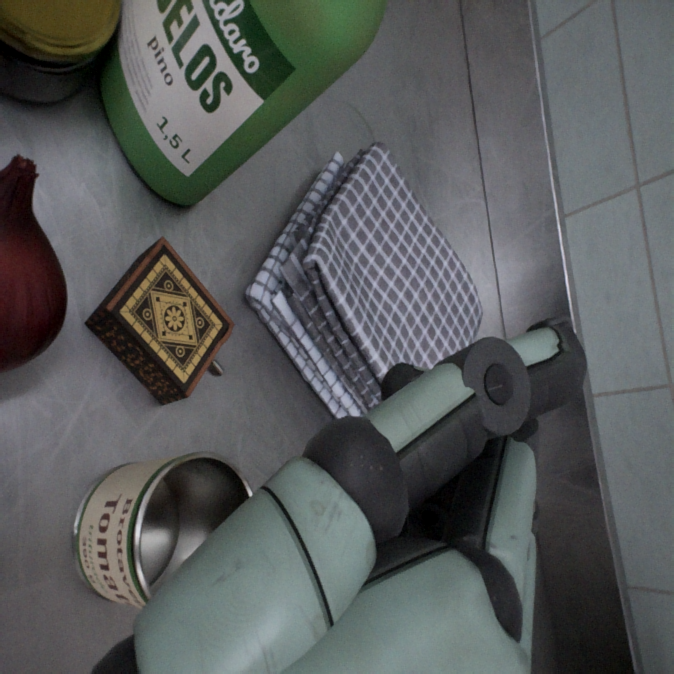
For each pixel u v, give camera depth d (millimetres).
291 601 90
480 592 101
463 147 655
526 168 629
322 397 477
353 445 107
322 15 266
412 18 625
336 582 95
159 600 94
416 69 619
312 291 422
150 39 336
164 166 384
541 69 620
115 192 397
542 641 627
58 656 343
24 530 340
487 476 127
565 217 615
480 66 667
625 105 567
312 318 427
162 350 359
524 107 628
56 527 350
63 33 333
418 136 608
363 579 99
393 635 92
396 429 112
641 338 567
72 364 366
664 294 550
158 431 394
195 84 325
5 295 287
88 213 384
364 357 426
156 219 413
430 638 94
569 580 622
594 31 586
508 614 104
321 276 403
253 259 459
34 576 341
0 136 360
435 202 612
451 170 636
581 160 600
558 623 635
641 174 559
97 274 382
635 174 563
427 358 474
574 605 620
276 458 448
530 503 128
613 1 572
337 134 535
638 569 584
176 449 400
